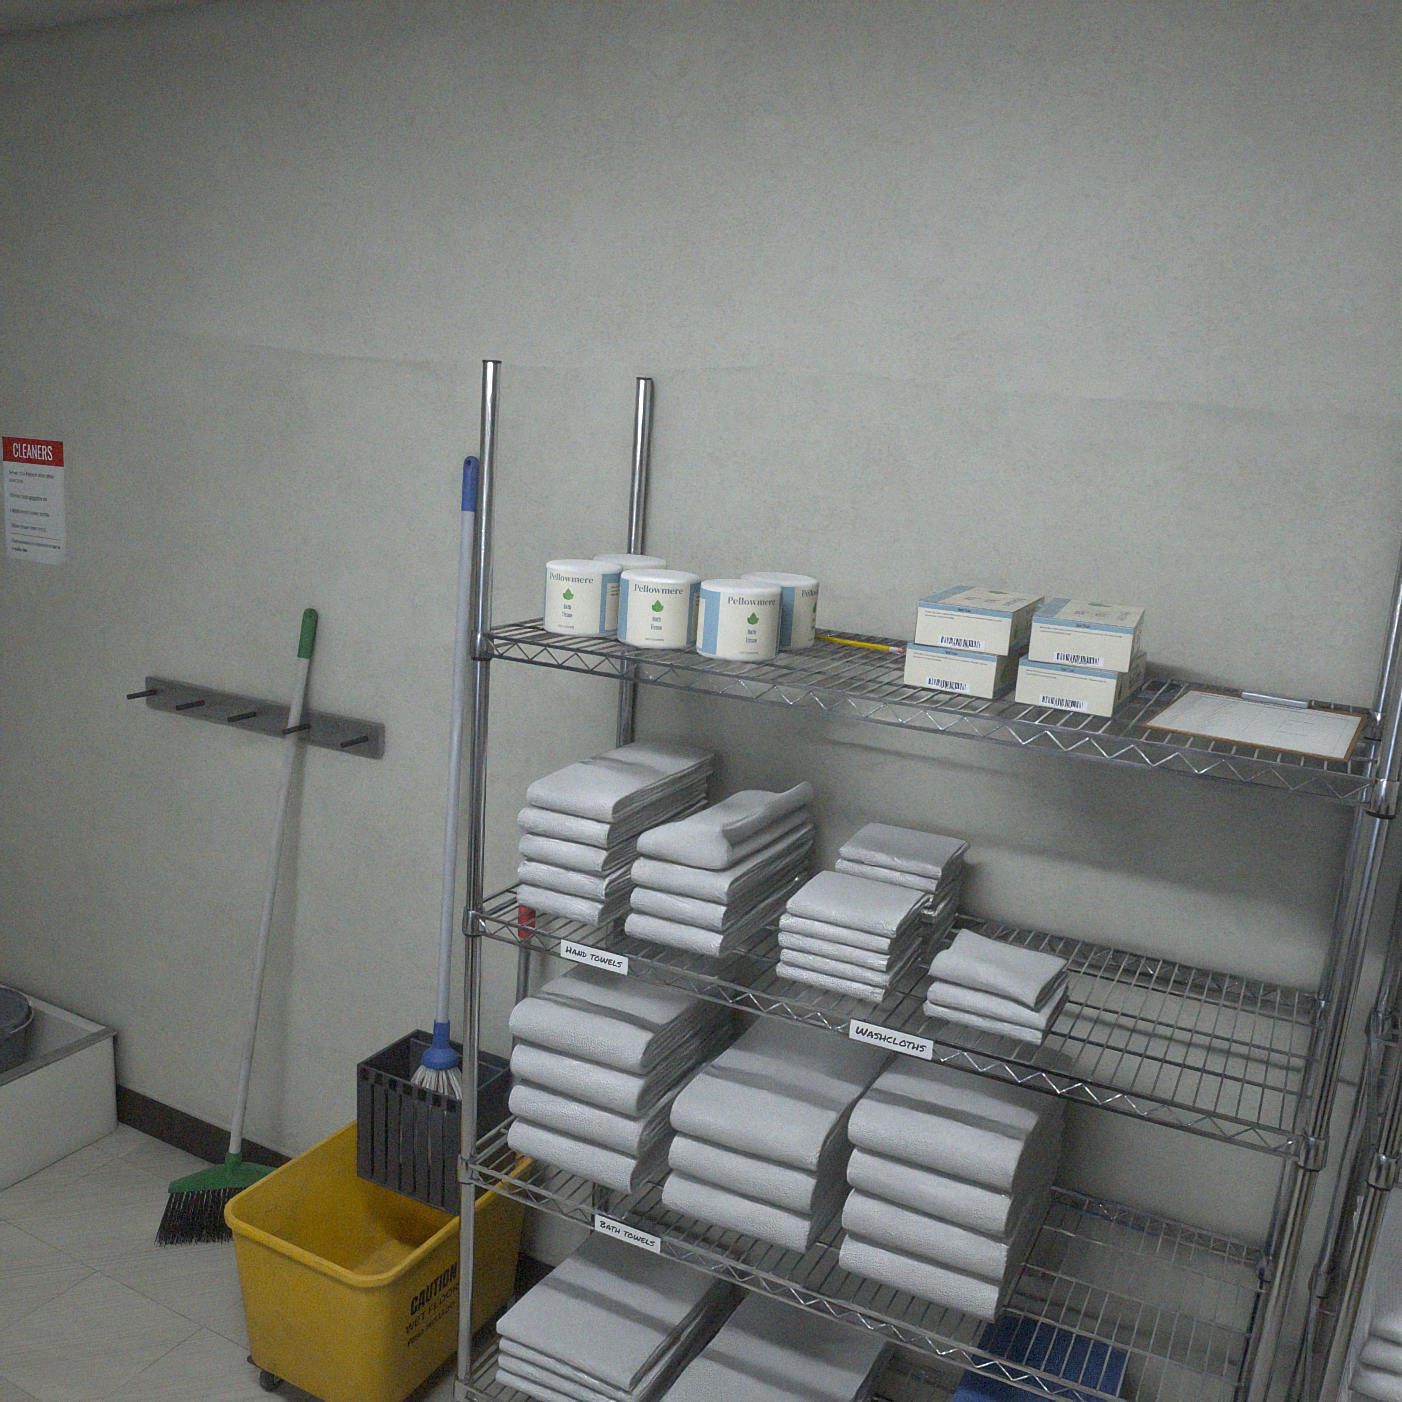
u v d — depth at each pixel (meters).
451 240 2.283
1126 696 1.624
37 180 2.735
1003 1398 1.883
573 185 2.156
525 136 2.181
